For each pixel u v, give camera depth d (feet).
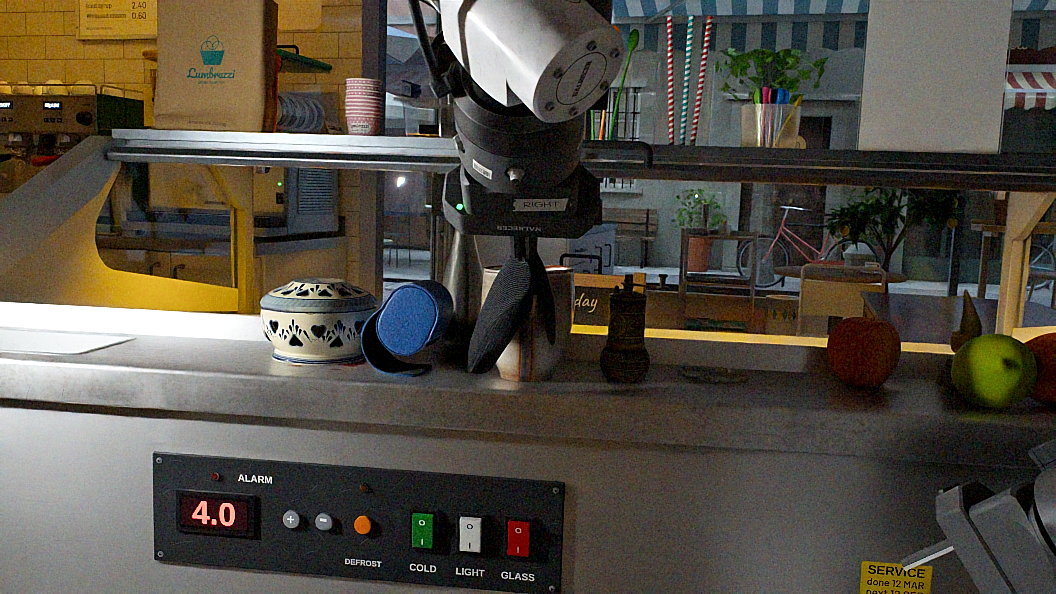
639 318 2.726
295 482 2.742
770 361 3.033
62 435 2.836
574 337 3.124
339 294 2.846
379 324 2.716
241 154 4.478
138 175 11.132
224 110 4.935
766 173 4.157
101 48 12.332
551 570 2.672
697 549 2.623
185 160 4.506
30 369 2.769
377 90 4.759
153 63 12.143
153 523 2.819
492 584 2.700
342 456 2.727
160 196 10.650
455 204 2.191
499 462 2.668
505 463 2.666
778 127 4.672
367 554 2.740
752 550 2.603
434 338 2.747
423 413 2.628
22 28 12.637
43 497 2.870
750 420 2.512
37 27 12.570
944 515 2.183
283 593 2.804
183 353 2.957
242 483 2.764
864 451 2.482
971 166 4.224
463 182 2.076
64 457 2.844
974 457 2.447
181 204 10.586
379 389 2.637
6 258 3.885
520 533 2.647
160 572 2.848
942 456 2.458
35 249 4.185
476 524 2.655
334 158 4.410
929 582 2.549
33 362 2.768
